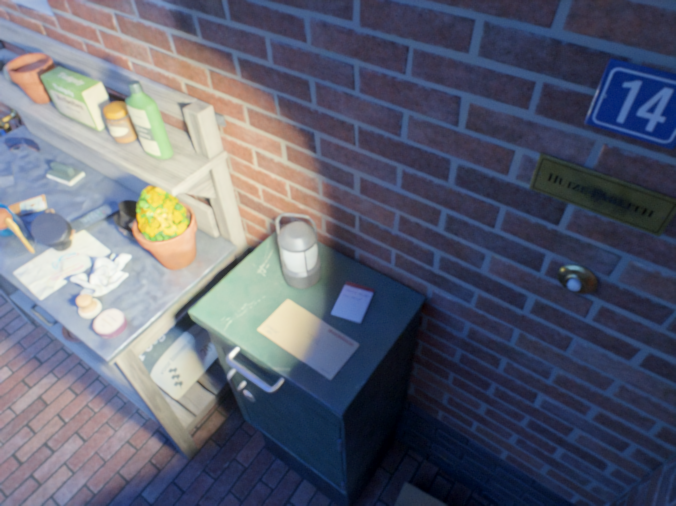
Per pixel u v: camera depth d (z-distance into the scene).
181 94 1.292
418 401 1.631
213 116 1.271
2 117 2.209
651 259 0.798
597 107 0.690
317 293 1.224
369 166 1.059
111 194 1.747
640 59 0.631
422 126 0.904
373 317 1.171
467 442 1.612
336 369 1.079
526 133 0.790
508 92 0.764
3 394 2.170
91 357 2.028
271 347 1.124
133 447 1.993
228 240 1.581
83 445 2.004
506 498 1.703
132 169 1.310
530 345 1.110
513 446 1.446
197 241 1.575
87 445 2.002
